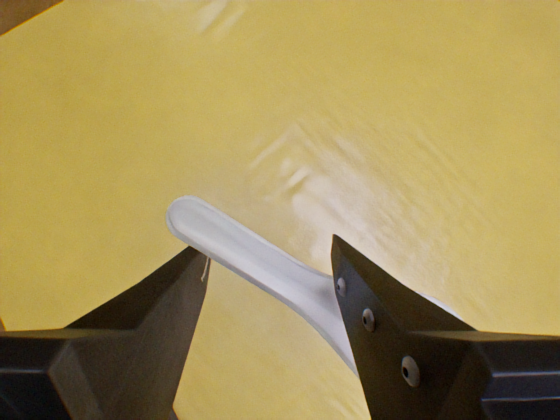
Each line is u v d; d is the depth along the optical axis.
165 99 0.359
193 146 0.355
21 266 0.352
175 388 0.096
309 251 0.343
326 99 0.353
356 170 0.347
